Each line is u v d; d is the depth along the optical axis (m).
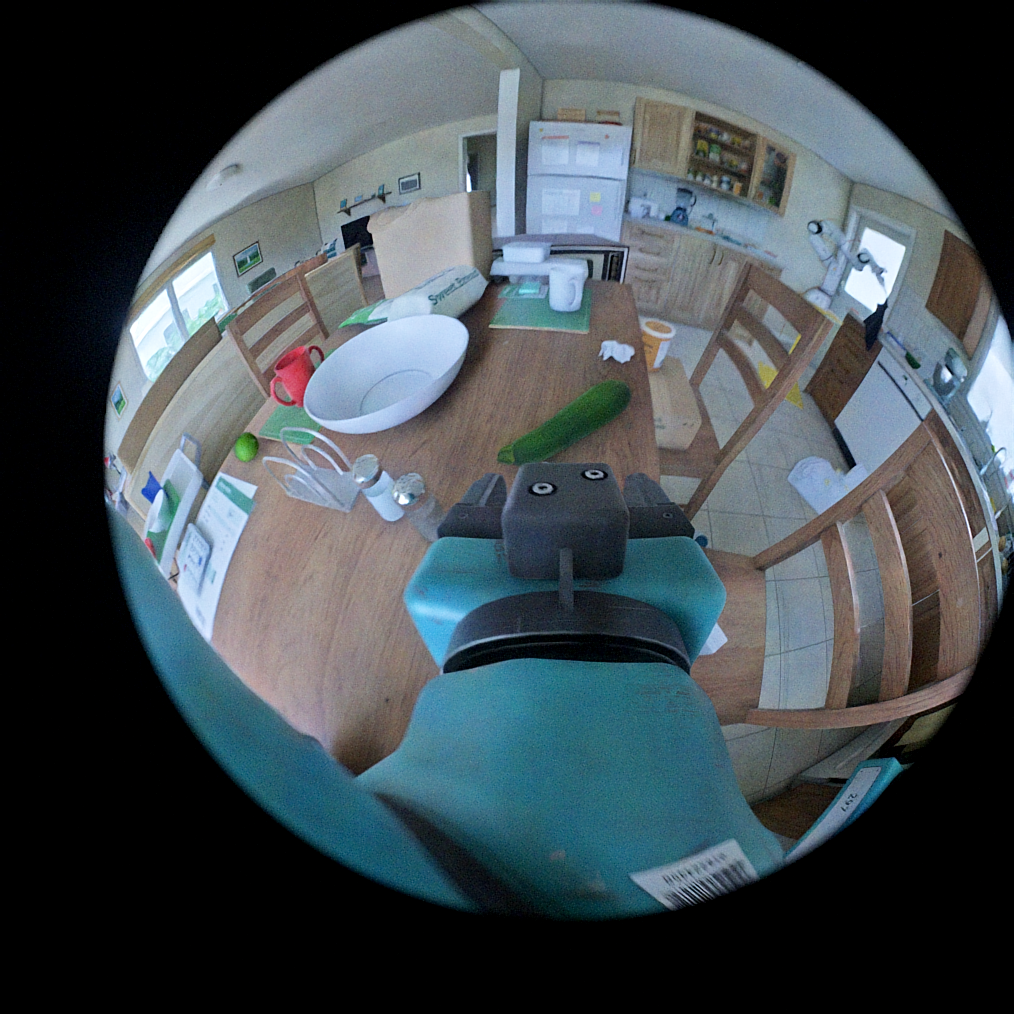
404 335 0.434
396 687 0.174
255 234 1.371
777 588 0.926
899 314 0.920
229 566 0.188
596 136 1.063
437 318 0.419
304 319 0.827
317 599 0.208
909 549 0.675
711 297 2.014
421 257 0.575
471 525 0.098
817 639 0.747
